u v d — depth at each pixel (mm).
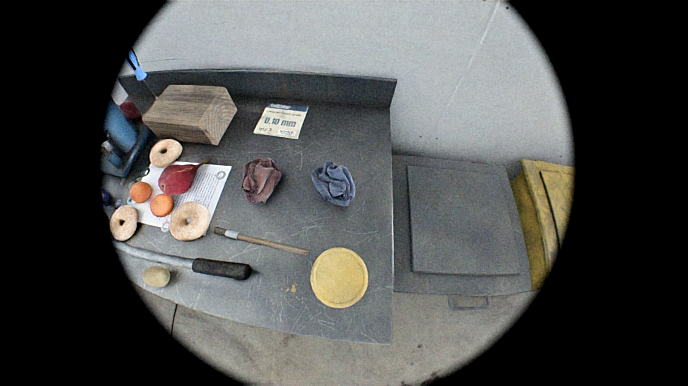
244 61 564
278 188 458
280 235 404
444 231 592
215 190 453
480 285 520
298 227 413
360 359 879
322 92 581
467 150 779
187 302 332
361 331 319
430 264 544
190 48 534
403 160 738
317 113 583
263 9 439
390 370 847
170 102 483
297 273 368
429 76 541
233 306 334
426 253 560
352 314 333
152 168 481
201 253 381
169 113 461
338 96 587
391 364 863
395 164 729
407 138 766
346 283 309
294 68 571
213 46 527
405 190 676
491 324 929
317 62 548
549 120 584
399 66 529
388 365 860
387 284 359
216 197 444
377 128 555
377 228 413
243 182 414
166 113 461
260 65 572
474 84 538
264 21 464
